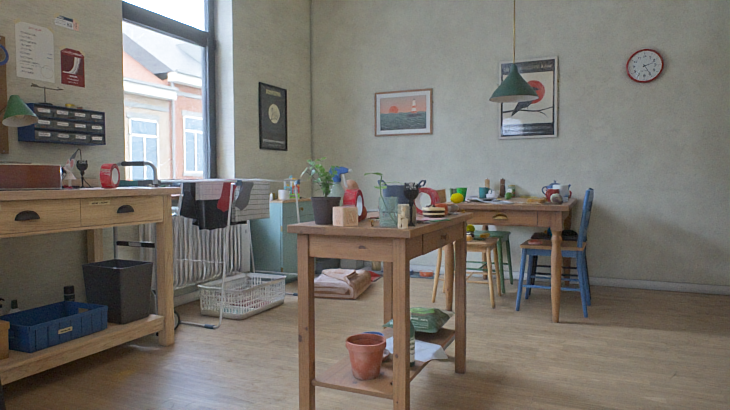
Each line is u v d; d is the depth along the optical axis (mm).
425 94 5002
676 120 4164
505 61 4675
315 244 1822
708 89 4067
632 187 4311
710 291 4103
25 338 2249
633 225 4319
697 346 2828
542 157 4594
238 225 4240
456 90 4886
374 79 5224
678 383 2321
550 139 4560
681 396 2183
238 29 4406
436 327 2324
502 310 3618
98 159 3191
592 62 4399
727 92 4017
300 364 1860
